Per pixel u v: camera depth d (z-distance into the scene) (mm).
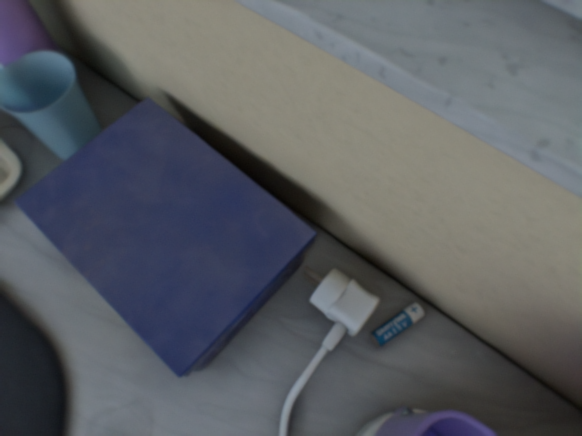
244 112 341
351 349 367
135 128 388
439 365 361
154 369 362
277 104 300
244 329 375
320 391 354
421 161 246
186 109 413
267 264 335
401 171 266
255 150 382
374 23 174
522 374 358
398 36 171
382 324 366
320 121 282
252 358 365
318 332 373
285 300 385
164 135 384
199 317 319
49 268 398
